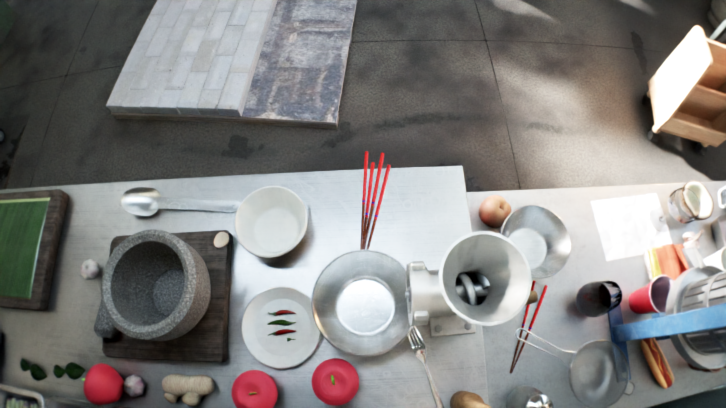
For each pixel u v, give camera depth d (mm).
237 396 604
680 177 1708
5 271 719
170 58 1874
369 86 1913
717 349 631
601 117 1840
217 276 721
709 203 934
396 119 1839
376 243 773
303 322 713
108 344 668
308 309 718
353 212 798
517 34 2048
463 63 1965
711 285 654
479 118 1837
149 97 1782
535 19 2098
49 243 746
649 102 1826
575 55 1996
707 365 681
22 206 781
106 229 790
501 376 851
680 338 709
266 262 761
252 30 1924
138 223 794
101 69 2025
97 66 2037
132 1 2246
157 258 675
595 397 811
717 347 626
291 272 753
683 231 969
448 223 786
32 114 1927
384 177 818
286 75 1877
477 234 521
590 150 1768
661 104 1659
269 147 1794
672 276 898
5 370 662
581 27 2082
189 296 575
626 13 2147
